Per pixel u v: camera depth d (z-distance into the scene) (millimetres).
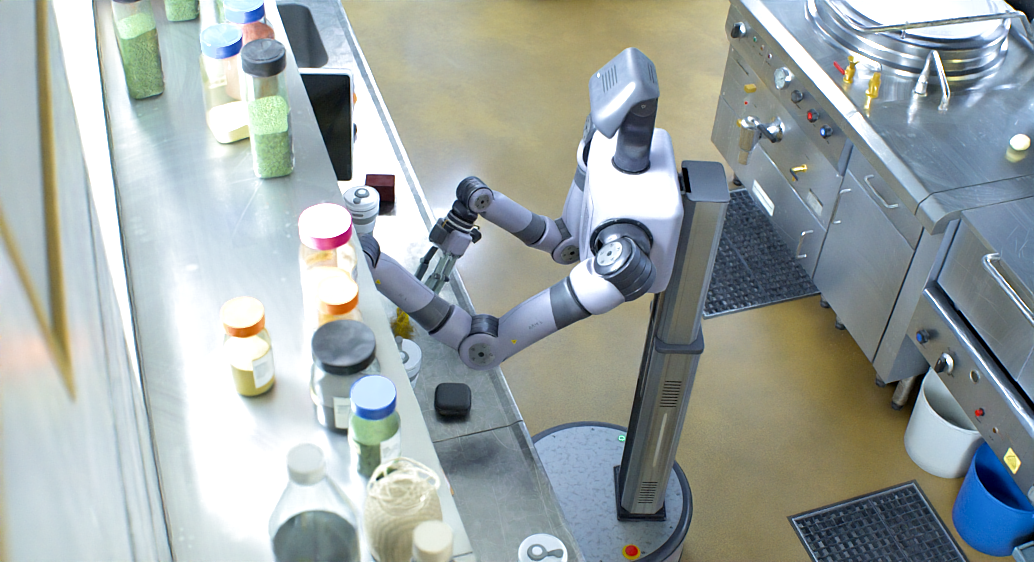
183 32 2161
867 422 3789
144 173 1858
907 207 3285
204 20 2194
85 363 753
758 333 4055
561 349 3948
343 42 3577
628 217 2352
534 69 5138
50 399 535
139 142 1915
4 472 372
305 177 1873
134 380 1324
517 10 5489
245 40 1922
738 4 3991
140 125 1949
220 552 1366
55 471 500
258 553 1369
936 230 3198
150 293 1666
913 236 3366
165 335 1610
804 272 4303
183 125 1954
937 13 3699
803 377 3918
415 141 4718
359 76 3450
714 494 3550
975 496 3350
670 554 3098
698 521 3475
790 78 3804
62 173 842
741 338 4033
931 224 3190
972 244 3165
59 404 566
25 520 394
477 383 2621
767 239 4416
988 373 3144
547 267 4232
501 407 2575
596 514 3161
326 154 1918
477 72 5096
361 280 1712
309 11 3710
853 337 3781
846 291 3773
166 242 1745
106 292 1115
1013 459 3086
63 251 744
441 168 4603
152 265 1708
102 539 634
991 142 3416
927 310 3363
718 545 3416
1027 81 3682
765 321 4100
